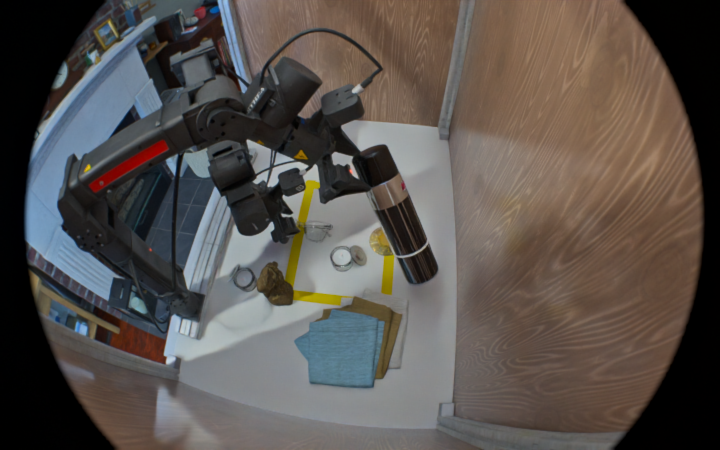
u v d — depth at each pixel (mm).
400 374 578
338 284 685
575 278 228
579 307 212
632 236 153
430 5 601
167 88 2058
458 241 711
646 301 126
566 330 225
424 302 661
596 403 146
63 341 231
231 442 208
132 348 1294
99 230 285
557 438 155
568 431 165
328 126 427
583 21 182
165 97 1841
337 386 565
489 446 257
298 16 657
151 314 386
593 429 134
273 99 332
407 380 571
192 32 1717
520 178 379
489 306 450
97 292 1137
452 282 684
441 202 799
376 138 921
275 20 666
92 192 258
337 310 632
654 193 129
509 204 415
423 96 856
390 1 606
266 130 356
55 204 824
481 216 549
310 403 544
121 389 220
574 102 232
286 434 317
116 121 1199
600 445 97
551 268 277
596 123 199
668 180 113
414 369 583
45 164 721
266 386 559
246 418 364
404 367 586
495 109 481
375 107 915
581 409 162
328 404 544
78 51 757
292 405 539
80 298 1289
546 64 280
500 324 392
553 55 260
